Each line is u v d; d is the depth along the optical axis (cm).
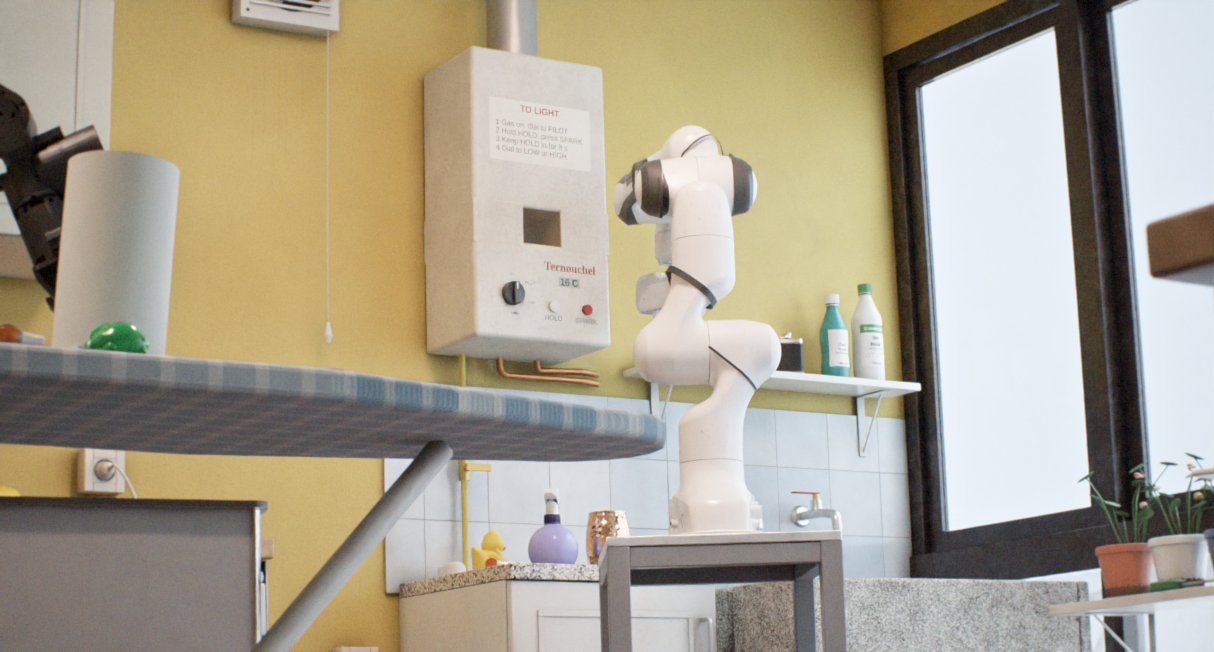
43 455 391.3
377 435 211.5
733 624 419.6
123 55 413.7
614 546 343.7
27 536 270.1
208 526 278.0
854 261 505.5
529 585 389.8
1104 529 443.9
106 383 179.9
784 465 482.8
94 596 271.5
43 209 214.0
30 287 395.5
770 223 493.7
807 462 486.5
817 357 494.4
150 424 200.9
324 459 422.7
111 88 411.2
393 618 424.8
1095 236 454.1
